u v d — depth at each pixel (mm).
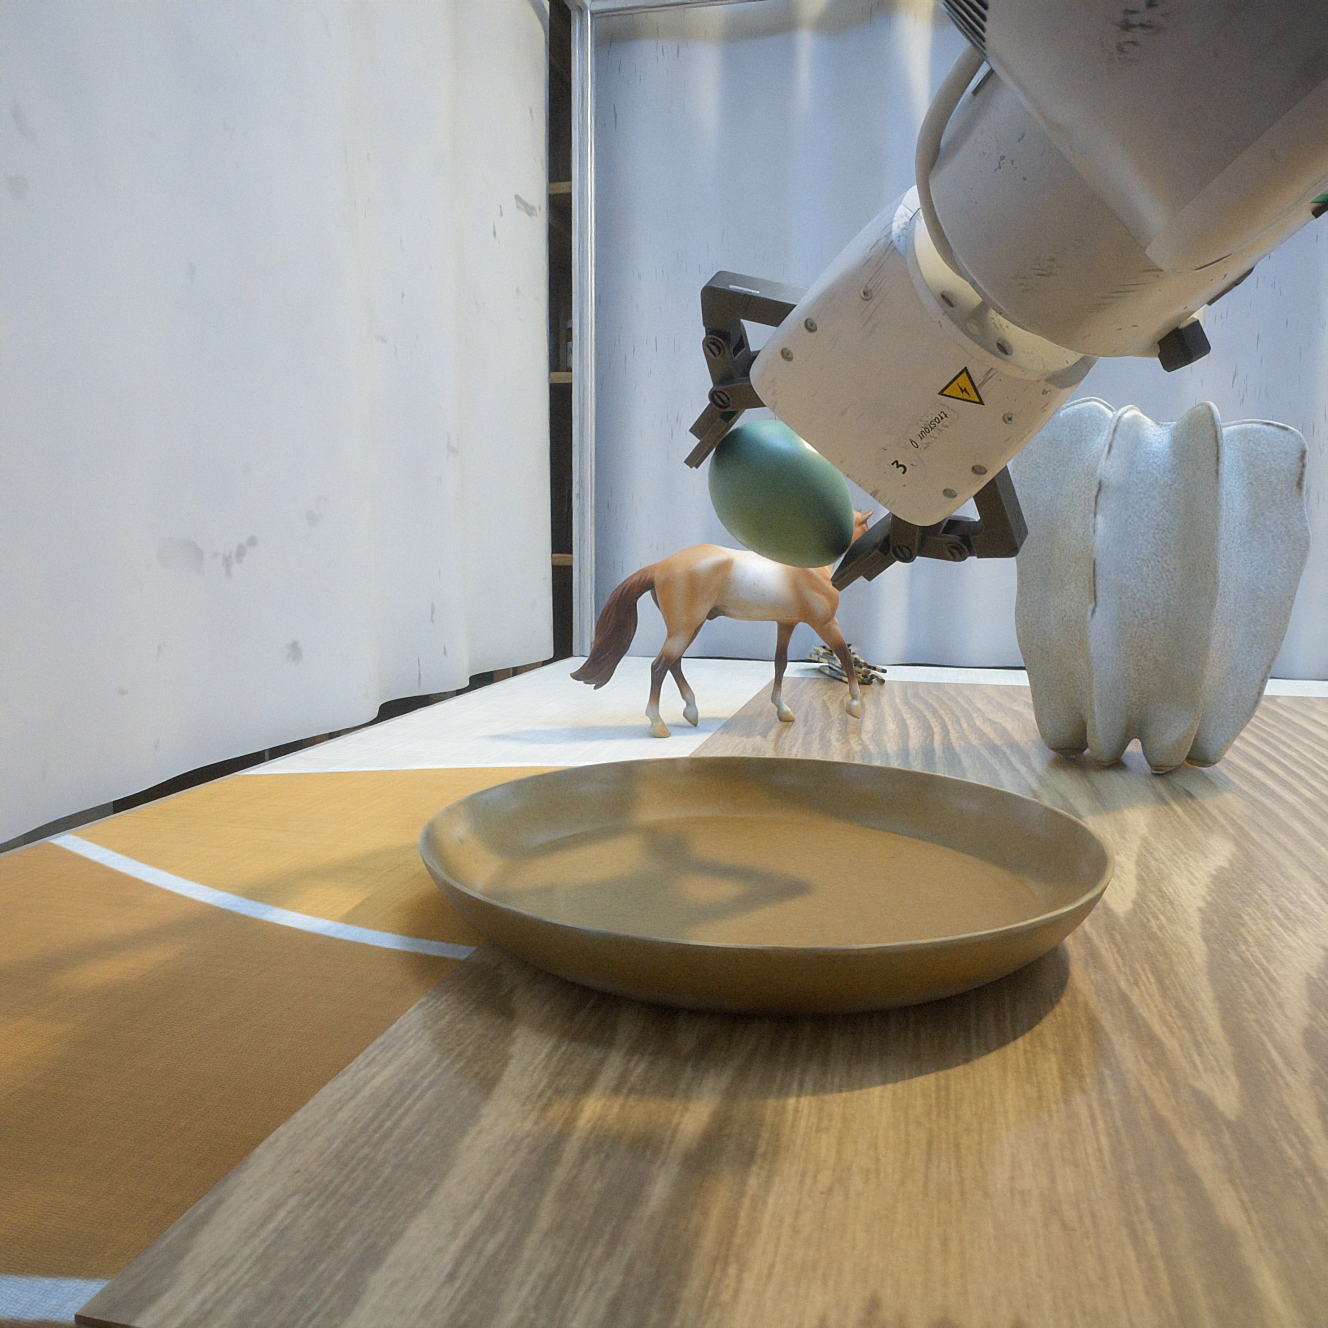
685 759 517
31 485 502
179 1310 194
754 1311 195
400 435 874
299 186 690
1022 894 400
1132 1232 217
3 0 481
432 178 879
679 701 895
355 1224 218
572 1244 213
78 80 528
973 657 1141
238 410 653
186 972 345
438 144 884
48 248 511
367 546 791
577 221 1150
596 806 491
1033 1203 227
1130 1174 237
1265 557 618
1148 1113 262
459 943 370
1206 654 588
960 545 464
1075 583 639
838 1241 214
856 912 378
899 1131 253
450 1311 194
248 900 411
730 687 977
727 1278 203
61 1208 225
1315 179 183
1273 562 617
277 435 684
